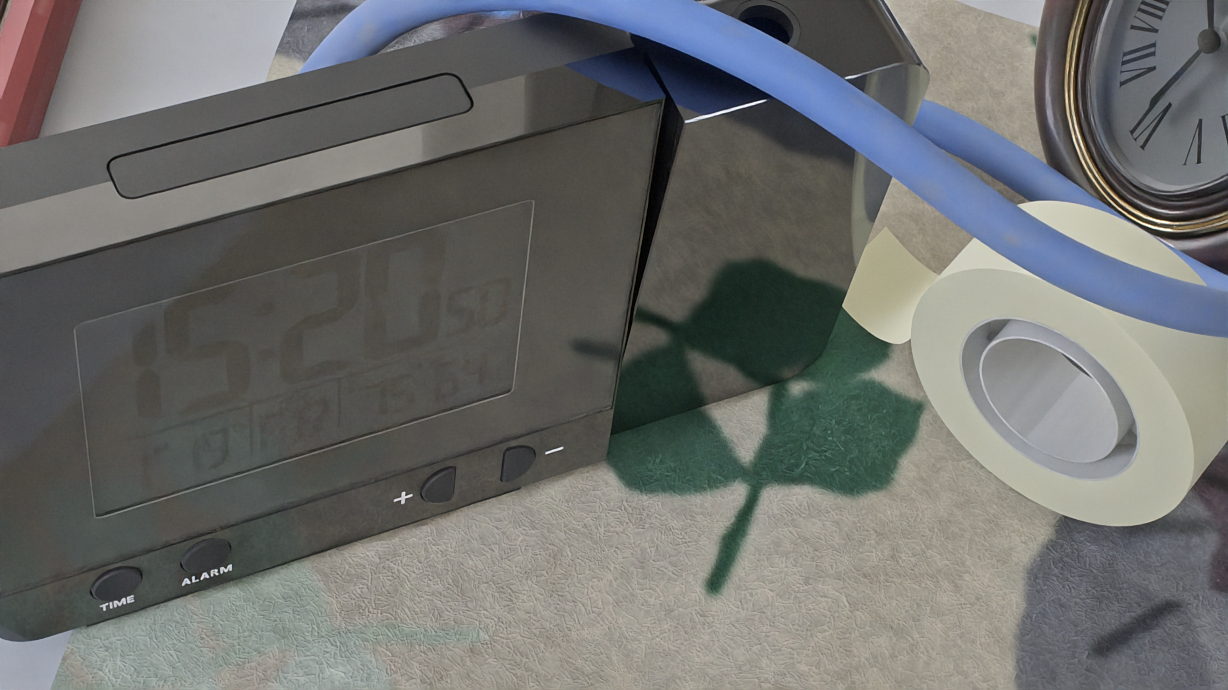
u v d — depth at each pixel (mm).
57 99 461
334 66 355
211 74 470
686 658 411
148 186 337
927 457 440
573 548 420
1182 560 436
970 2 508
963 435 439
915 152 358
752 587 417
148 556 388
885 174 394
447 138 348
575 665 409
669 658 411
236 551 398
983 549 430
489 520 421
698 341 414
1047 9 467
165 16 476
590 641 412
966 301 415
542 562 418
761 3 371
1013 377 431
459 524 420
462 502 416
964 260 414
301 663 401
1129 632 425
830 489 428
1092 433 427
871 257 444
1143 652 423
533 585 416
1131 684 420
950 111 469
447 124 350
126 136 342
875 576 421
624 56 362
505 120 352
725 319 412
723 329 415
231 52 473
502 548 419
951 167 360
